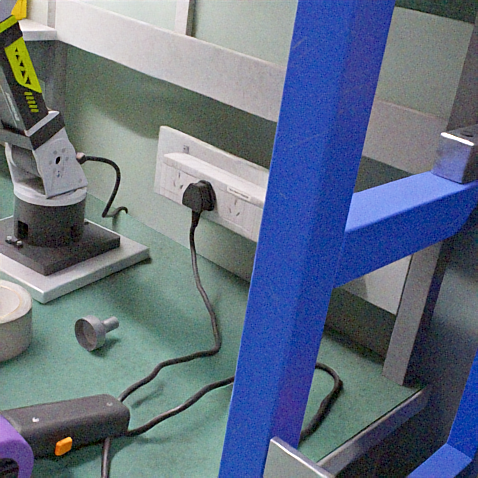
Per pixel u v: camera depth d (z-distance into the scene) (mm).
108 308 946
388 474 1001
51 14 1175
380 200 472
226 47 1026
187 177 998
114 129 1228
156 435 741
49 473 674
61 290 951
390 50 860
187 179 999
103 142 1256
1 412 664
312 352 445
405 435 967
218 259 1130
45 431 659
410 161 807
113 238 1054
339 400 838
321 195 385
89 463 693
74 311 928
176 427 756
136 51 1061
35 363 820
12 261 984
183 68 1006
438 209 499
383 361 925
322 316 436
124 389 800
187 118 1108
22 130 917
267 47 979
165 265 1075
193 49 986
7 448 598
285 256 407
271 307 422
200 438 746
